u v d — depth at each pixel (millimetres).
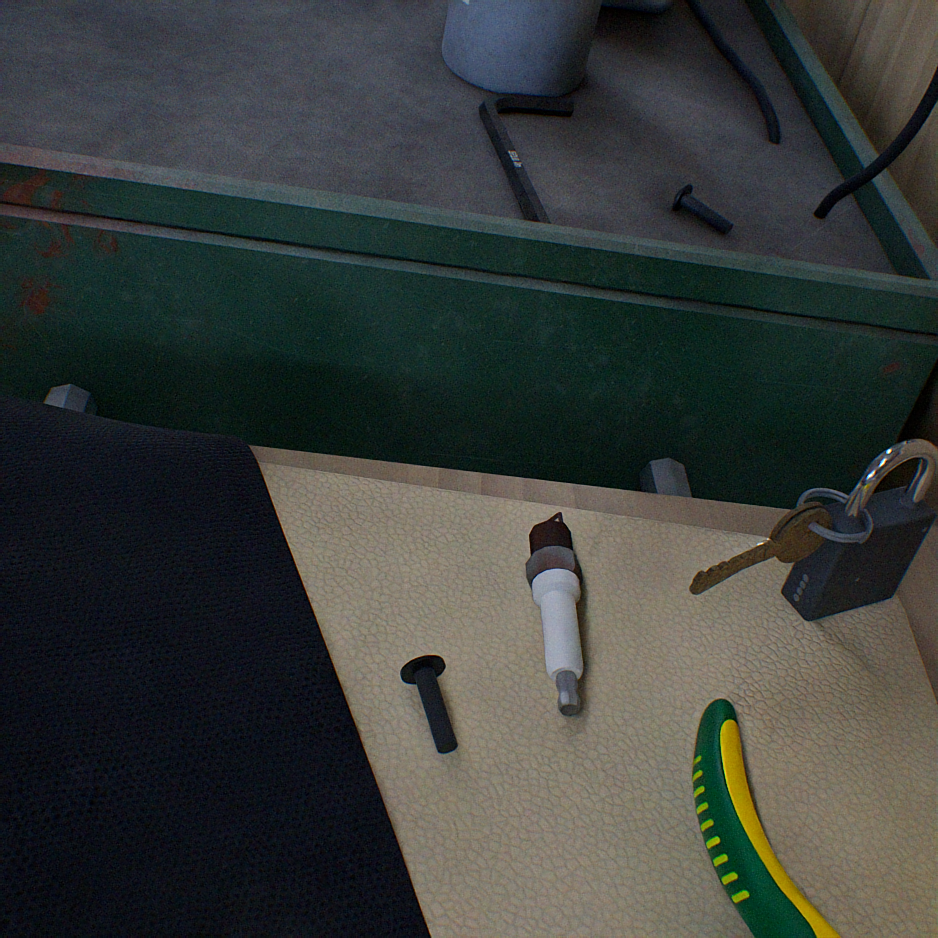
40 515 399
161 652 366
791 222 589
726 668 403
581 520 446
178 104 569
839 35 804
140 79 581
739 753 354
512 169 563
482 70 636
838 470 583
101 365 534
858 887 348
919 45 692
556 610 391
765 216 589
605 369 543
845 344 539
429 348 534
